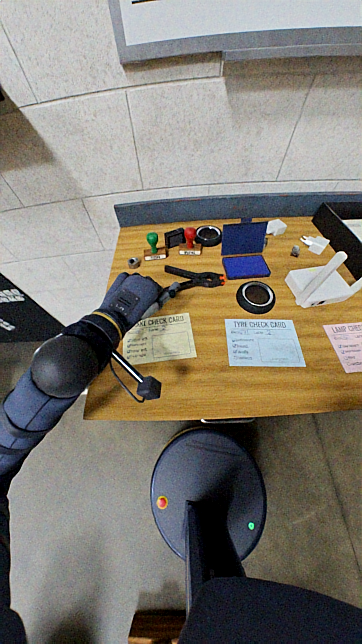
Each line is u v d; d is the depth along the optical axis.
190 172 0.464
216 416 0.293
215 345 0.354
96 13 0.248
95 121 0.367
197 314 0.391
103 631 0.688
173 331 0.373
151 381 0.216
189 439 0.828
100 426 1.119
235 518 0.672
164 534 0.666
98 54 0.285
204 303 0.404
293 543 0.780
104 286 0.889
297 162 0.435
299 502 0.853
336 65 0.291
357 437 0.961
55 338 0.190
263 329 0.359
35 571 0.797
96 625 0.698
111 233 0.629
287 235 0.500
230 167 0.452
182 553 0.634
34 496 0.954
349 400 0.283
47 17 0.248
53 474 1.003
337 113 0.349
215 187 0.498
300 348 0.333
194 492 0.727
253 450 0.989
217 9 0.239
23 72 0.298
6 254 0.685
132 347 0.363
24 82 0.309
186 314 0.391
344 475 0.885
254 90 0.326
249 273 0.422
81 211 0.552
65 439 1.094
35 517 0.906
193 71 0.306
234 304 0.396
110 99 0.338
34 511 0.919
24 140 0.388
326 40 0.259
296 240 0.487
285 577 0.726
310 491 0.870
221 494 0.715
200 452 0.798
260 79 0.313
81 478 0.986
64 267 0.765
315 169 0.447
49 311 1.078
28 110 0.344
